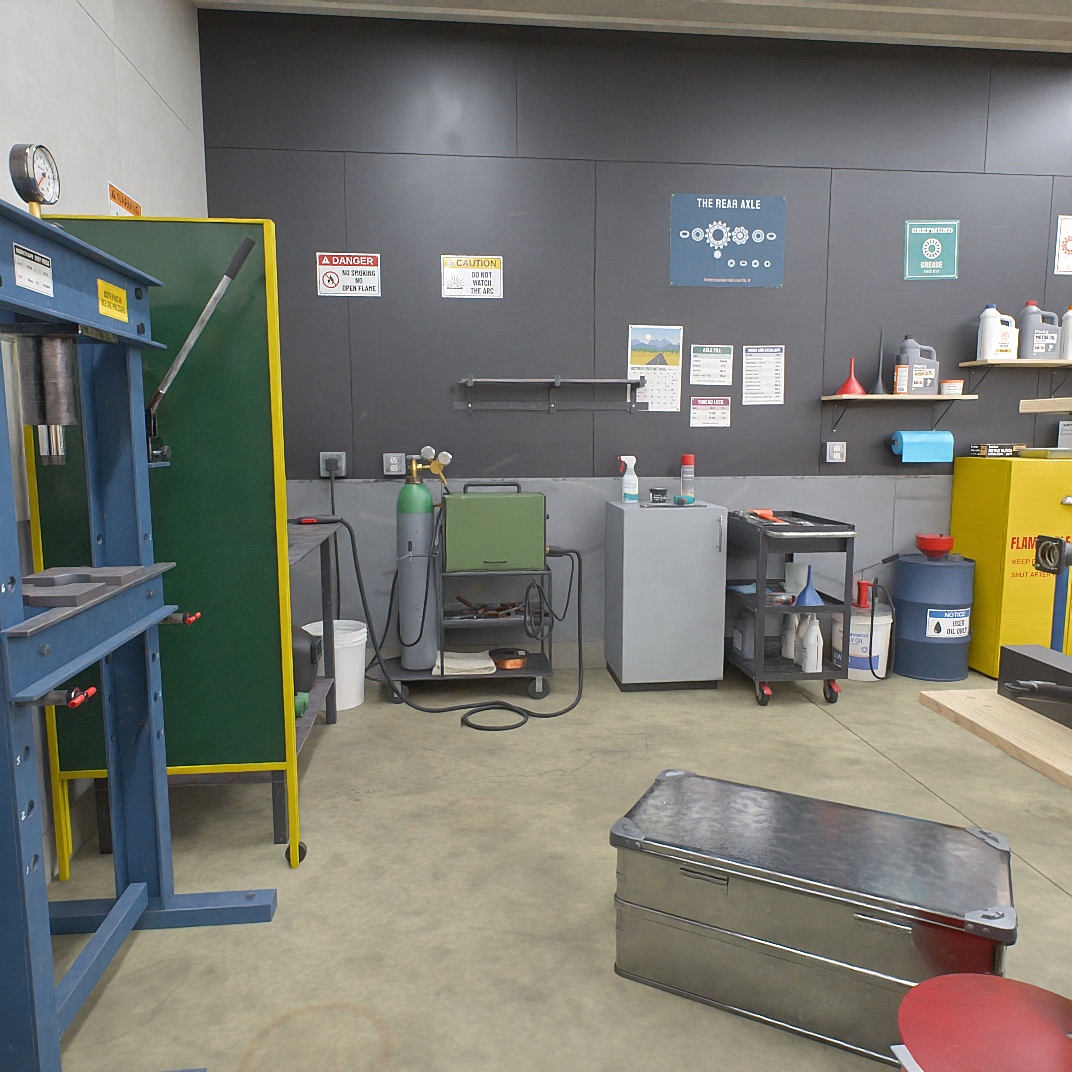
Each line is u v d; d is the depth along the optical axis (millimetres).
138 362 1947
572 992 1834
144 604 1928
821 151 4131
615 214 4062
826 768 3054
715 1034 1705
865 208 4191
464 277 4021
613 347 4143
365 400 4046
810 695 3901
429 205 3963
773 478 4317
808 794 2835
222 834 2559
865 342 4279
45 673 1459
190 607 2244
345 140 3886
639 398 4188
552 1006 1789
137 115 3009
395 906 2168
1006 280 4318
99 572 1768
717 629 3904
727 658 4264
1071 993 1828
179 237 2123
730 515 4282
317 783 2930
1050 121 4236
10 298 1299
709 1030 1717
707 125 4055
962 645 4112
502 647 4278
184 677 2266
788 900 1684
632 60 3979
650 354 4166
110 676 2018
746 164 4099
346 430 4055
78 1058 1643
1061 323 4380
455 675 3801
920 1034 1147
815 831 1857
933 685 4052
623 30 3957
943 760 3127
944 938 1550
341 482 4084
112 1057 1645
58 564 2193
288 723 2304
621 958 1886
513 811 2711
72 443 2158
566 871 2340
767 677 3700
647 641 3875
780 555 4376
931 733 3407
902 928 1573
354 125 3882
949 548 4138
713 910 1765
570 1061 1633
